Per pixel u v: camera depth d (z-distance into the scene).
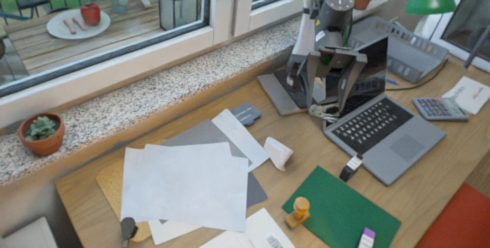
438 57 1.401
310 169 0.936
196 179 0.882
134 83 1.020
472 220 1.158
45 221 0.901
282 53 1.229
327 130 1.036
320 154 0.980
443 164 0.974
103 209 0.812
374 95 1.149
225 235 0.776
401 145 1.002
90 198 0.833
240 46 1.215
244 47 1.211
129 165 0.905
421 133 1.046
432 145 1.009
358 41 1.392
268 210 0.833
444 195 0.892
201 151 0.958
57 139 0.775
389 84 1.262
